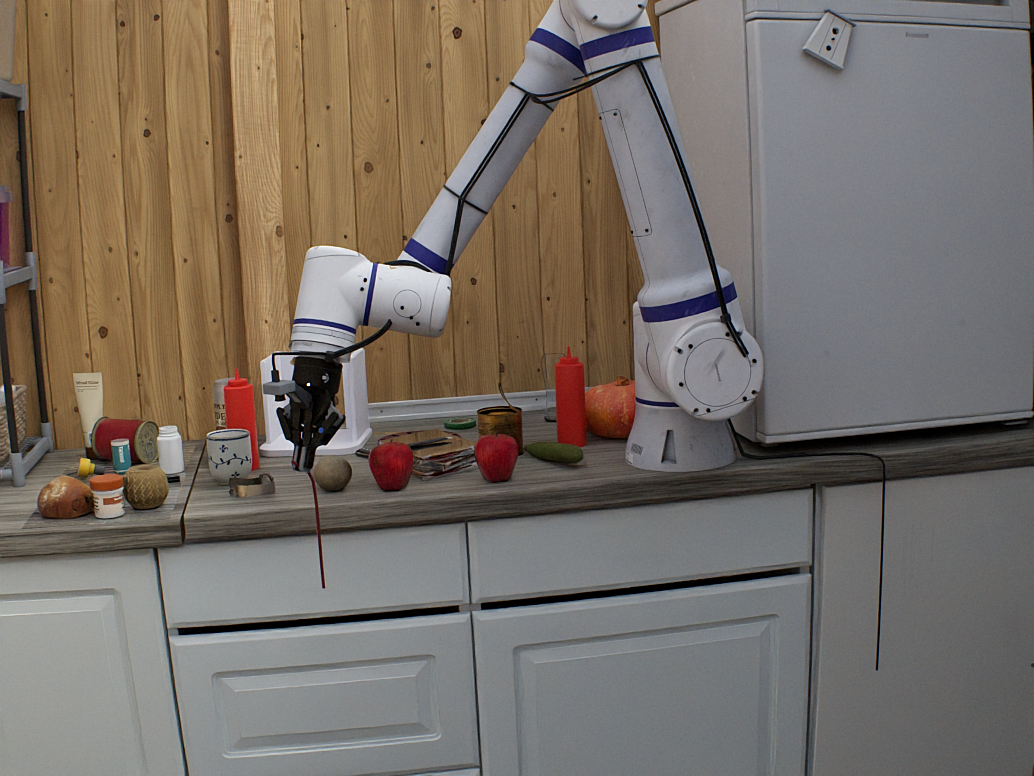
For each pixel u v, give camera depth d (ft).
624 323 8.997
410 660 6.891
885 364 7.227
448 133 8.546
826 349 7.138
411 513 6.654
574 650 7.055
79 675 6.527
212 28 8.123
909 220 7.113
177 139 8.202
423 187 8.574
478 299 8.771
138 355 8.384
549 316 8.885
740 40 7.009
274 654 6.713
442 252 6.635
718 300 6.265
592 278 8.900
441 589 6.832
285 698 6.767
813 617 7.379
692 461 6.948
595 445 7.726
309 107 8.338
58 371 8.292
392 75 8.408
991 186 7.183
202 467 7.539
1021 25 7.061
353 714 6.856
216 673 6.683
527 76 6.549
